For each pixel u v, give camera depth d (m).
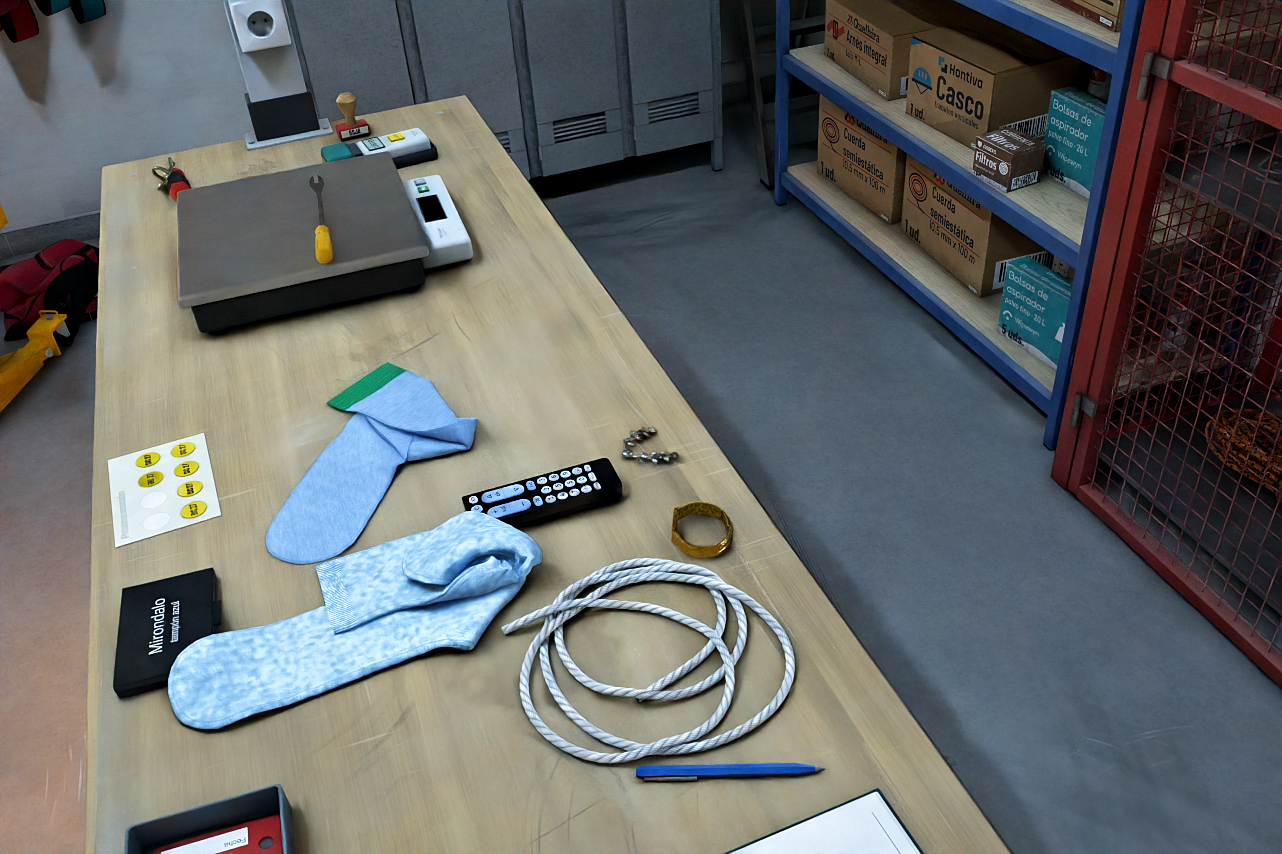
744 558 1.017
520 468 1.139
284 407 1.252
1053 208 2.400
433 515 1.091
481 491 1.082
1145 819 1.773
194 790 0.855
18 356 2.937
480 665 0.936
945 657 2.059
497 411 1.220
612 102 3.463
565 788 0.836
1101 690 1.977
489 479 1.129
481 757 0.863
